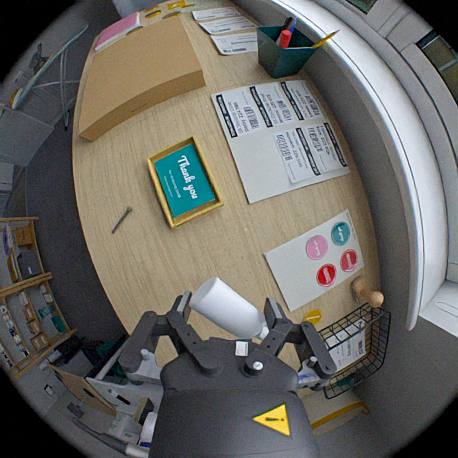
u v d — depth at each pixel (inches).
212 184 10.75
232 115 10.55
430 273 7.11
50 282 44.66
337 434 10.52
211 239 11.15
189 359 3.15
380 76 6.24
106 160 10.58
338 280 11.43
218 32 10.03
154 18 9.27
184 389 2.28
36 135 32.41
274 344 3.72
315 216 11.27
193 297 5.88
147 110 10.48
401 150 6.55
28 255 33.32
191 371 2.80
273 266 11.20
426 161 6.66
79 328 46.21
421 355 5.65
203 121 10.71
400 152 6.56
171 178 10.31
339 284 11.62
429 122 5.73
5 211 39.63
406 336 8.46
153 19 9.29
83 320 46.03
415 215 6.80
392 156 7.09
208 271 11.25
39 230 43.24
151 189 10.85
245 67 10.49
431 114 5.08
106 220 10.84
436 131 5.44
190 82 9.54
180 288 11.26
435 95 3.66
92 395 17.45
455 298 4.83
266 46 10.34
